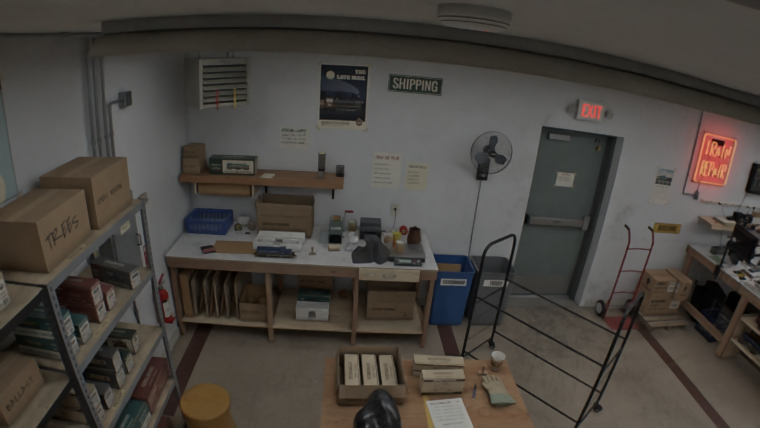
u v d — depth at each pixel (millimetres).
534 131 4066
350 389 2259
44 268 1395
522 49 1306
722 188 4440
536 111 3988
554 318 4680
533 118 4014
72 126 2029
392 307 4104
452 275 4190
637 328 4525
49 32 1449
